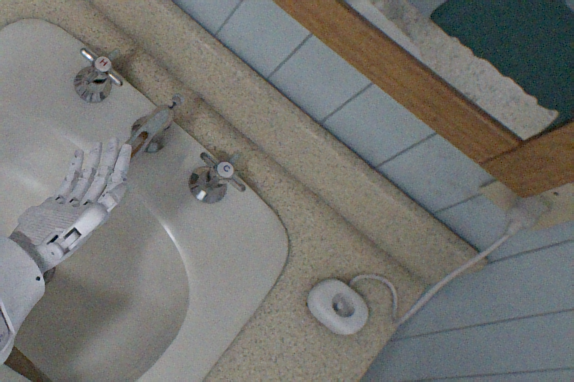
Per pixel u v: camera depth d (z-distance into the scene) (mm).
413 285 1034
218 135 1054
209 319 965
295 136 985
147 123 911
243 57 976
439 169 894
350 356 993
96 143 833
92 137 1011
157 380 934
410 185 945
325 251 1029
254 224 1011
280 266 1001
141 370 957
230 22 945
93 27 1072
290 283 1009
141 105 1035
